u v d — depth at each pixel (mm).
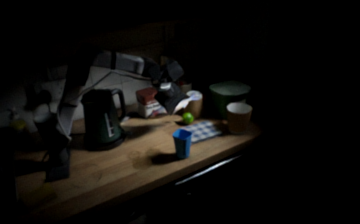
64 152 966
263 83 1239
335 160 1919
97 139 1048
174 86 1062
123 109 1164
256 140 1097
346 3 1313
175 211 1017
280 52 1212
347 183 2047
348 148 1948
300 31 1224
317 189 1975
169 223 1129
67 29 1065
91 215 811
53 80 1173
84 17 1016
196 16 1193
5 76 1085
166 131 1167
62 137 921
